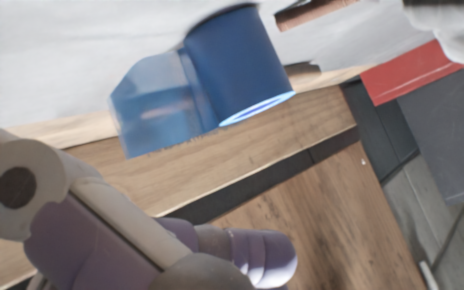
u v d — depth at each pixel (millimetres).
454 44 429
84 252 90
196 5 251
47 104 310
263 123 785
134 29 247
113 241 91
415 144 1477
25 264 409
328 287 765
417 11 429
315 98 973
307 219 792
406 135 1442
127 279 88
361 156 1059
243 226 659
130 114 284
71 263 90
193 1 244
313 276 744
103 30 232
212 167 645
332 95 1045
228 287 87
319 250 785
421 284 1054
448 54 478
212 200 668
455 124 1190
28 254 96
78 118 390
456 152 1200
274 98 285
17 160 98
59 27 209
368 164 1072
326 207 855
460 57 437
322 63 657
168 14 247
